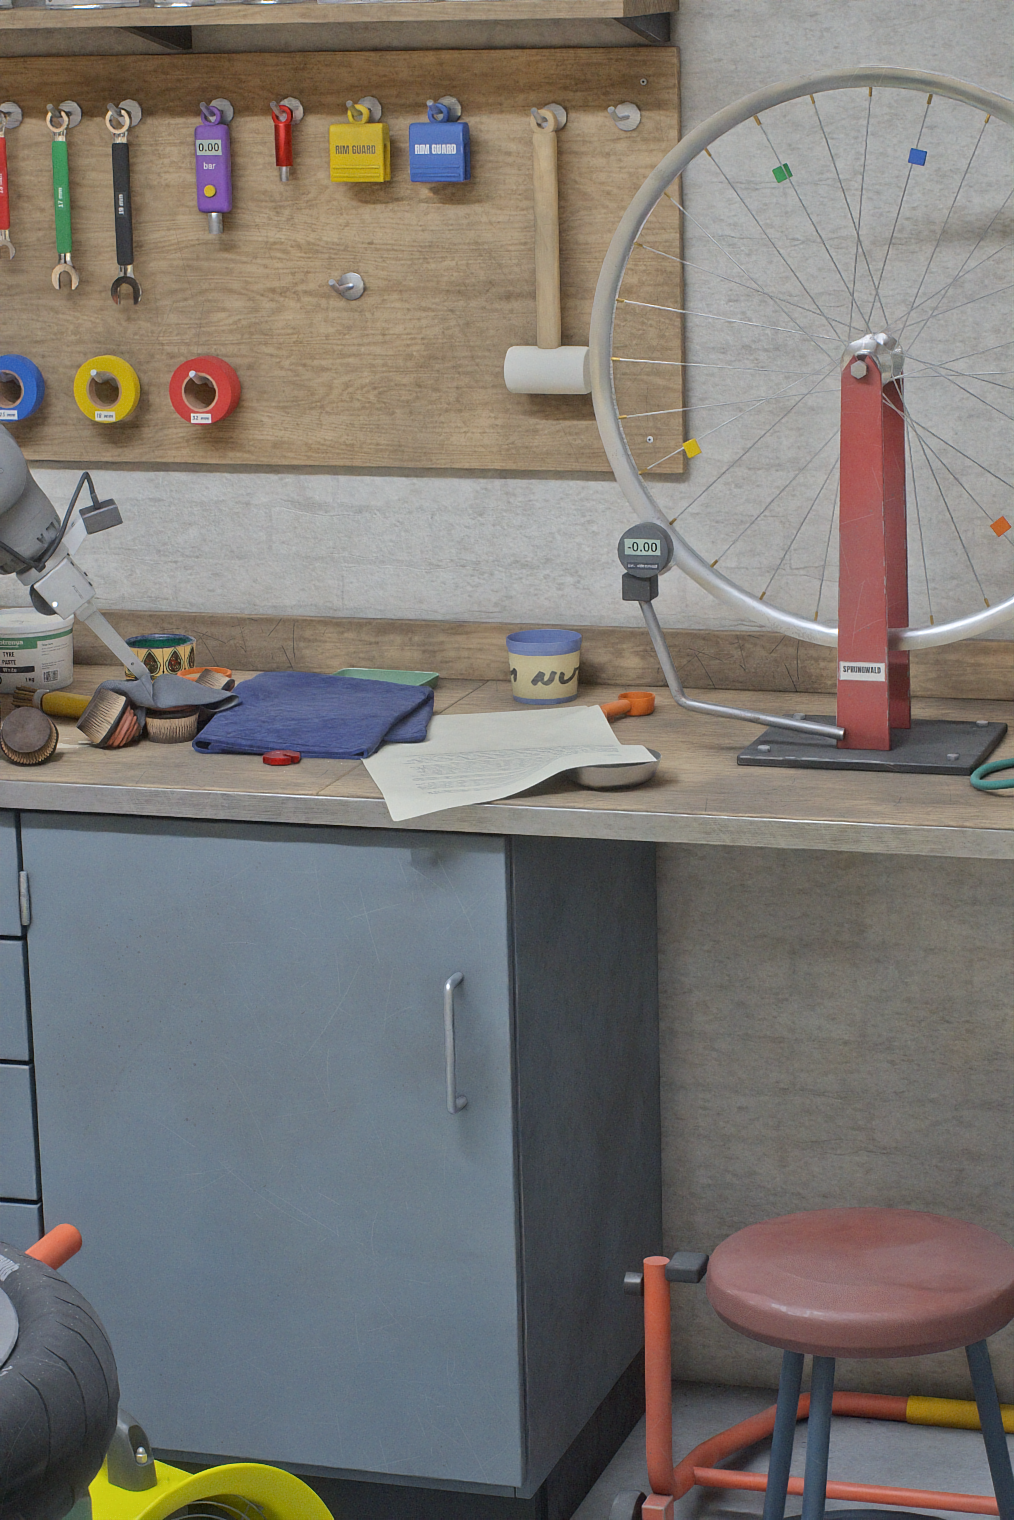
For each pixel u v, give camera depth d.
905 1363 4.573
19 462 4.050
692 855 4.508
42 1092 4.159
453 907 3.957
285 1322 4.131
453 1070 3.956
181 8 4.211
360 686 4.322
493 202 4.380
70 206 4.544
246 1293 4.138
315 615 4.588
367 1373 4.114
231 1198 4.117
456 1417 4.093
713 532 4.409
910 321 4.281
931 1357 4.560
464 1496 4.187
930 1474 4.366
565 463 4.425
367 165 4.360
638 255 4.341
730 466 4.062
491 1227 4.028
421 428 4.470
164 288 4.530
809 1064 4.523
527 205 4.368
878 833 3.776
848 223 4.277
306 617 4.573
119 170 4.470
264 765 4.092
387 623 4.538
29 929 4.118
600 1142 4.319
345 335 4.473
